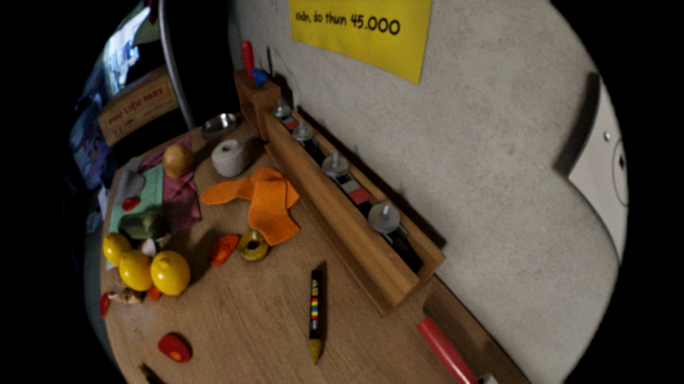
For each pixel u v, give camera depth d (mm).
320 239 352
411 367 226
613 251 71
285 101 582
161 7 289
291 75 474
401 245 249
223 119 615
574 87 81
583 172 81
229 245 334
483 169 186
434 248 236
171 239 337
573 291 122
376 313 275
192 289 281
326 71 344
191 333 237
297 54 404
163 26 344
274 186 398
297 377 217
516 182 160
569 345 116
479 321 261
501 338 227
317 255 333
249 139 542
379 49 226
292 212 387
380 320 269
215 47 942
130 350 183
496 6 100
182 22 718
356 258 312
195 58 915
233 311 268
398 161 293
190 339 231
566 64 77
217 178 444
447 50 162
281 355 235
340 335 256
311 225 370
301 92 466
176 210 381
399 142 275
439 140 219
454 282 285
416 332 256
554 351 140
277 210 379
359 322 267
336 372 224
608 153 56
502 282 207
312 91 419
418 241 243
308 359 234
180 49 820
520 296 187
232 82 1468
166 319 242
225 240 337
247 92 468
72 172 1204
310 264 323
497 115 152
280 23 405
